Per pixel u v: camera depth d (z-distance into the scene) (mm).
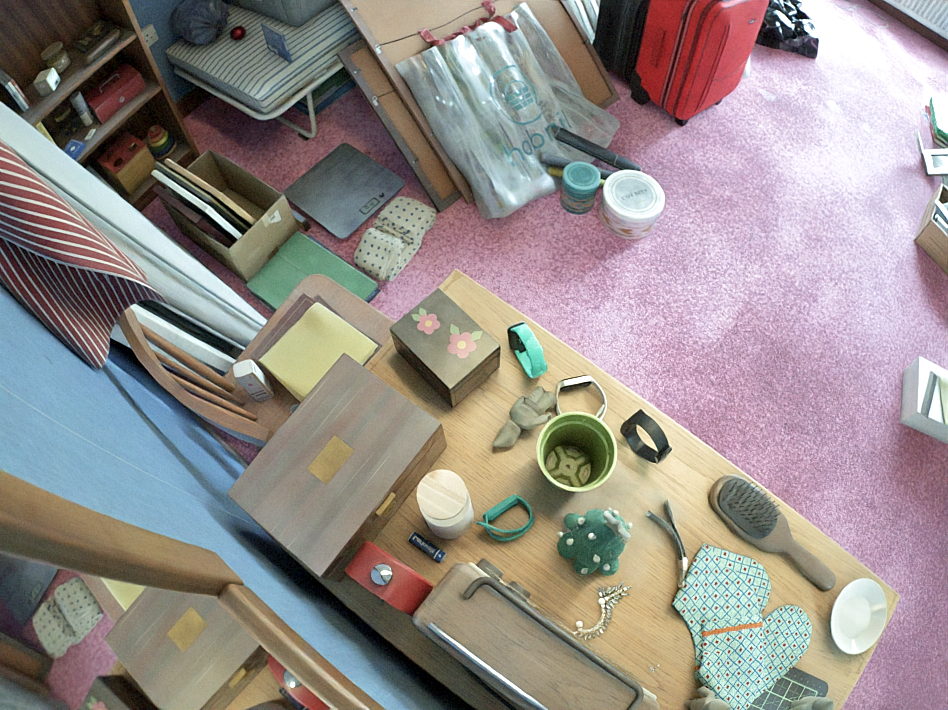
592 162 2066
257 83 1715
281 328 1244
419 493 628
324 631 591
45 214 534
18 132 772
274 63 1748
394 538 749
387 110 1810
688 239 1945
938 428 1602
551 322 1823
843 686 652
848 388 1741
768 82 2292
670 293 1865
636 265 1904
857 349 1794
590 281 1880
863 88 2357
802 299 1863
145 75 1716
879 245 1964
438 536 750
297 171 2059
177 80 2047
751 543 734
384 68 1737
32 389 410
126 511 399
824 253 1937
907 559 1515
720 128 2155
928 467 1629
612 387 825
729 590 711
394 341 806
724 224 1972
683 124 2132
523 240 1936
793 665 667
